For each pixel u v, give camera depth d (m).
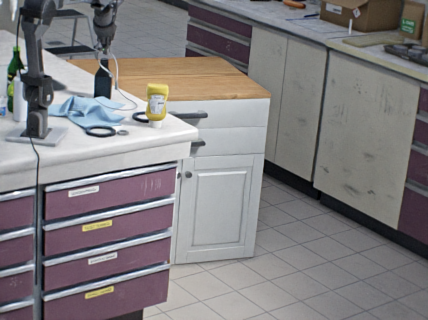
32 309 2.983
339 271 4.204
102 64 3.313
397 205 4.405
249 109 3.989
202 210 4.083
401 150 4.333
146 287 3.260
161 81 4.038
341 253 4.381
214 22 5.325
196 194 4.048
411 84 4.223
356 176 4.598
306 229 4.607
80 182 2.931
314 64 4.720
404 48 4.379
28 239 2.885
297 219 4.715
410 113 4.254
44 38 7.785
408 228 4.369
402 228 4.400
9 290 2.903
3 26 6.130
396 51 4.350
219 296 3.901
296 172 4.956
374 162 4.485
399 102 4.298
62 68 3.697
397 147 4.351
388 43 4.584
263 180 5.173
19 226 2.869
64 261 2.994
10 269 2.898
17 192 2.799
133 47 7.723
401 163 4.346
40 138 2.881
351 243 4.493
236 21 5.166
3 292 2.891
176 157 3.120
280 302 3.894
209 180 4.042
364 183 4.561
